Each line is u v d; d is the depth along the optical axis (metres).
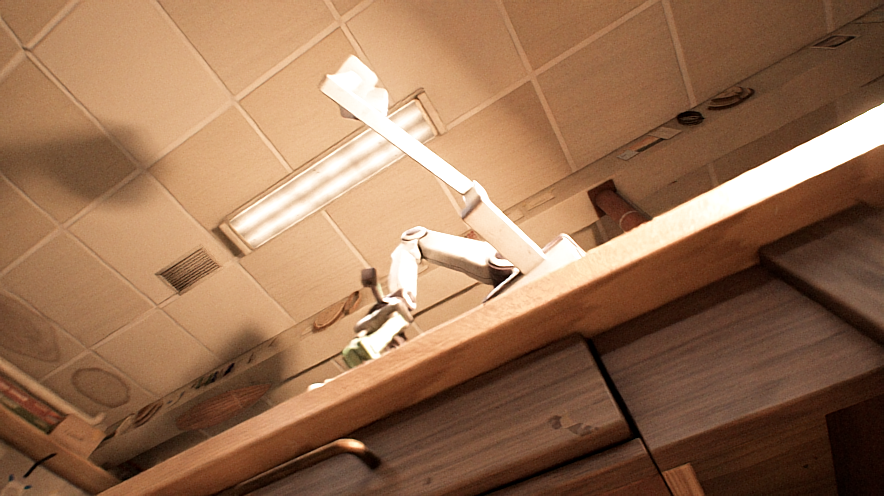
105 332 2.307
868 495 0.349
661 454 0.218
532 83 1.750
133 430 2.376
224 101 1.734
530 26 1.634
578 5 1.603
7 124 1.752
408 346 0.343
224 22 1.593
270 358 2.140
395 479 0.279
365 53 1.662
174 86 1.698
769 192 0.259
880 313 0.200
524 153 1.885
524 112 1.796
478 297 2.270
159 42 1.619
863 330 0.209
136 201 1.936
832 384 0.198
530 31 1.642
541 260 0.538
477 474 0.248
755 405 0.209
